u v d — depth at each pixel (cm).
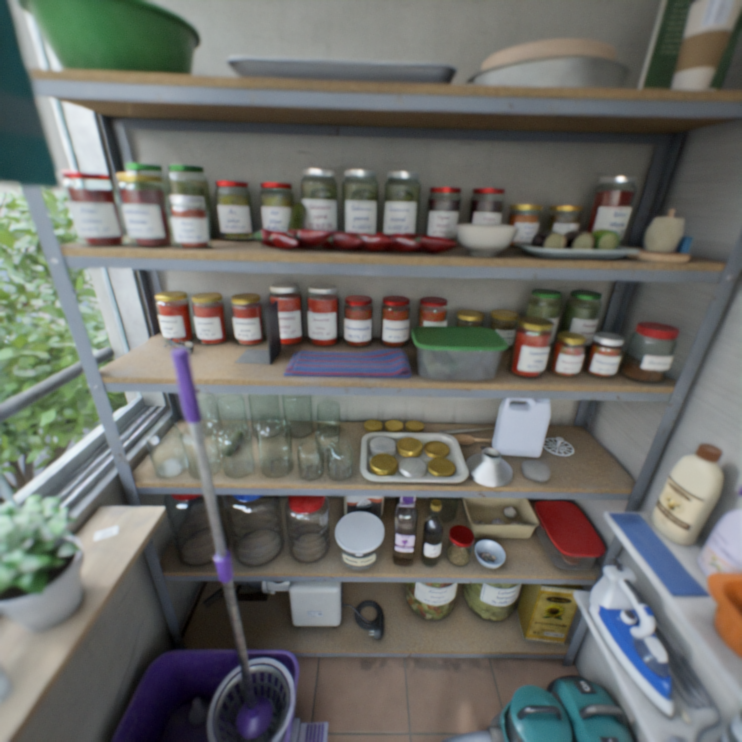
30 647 67.1
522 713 109.9
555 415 138.2
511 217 100.4
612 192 95.1
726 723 84.3
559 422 139.5
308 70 67.3
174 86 66.8
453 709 130.2
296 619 142.3
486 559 125.3
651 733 82.2
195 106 81.8
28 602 63.7
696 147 95.0
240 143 101.0
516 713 112.2
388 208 97.0
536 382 93.9
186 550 127.8
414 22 90.8
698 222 93.8
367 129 97.7
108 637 103.9
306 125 97.2
